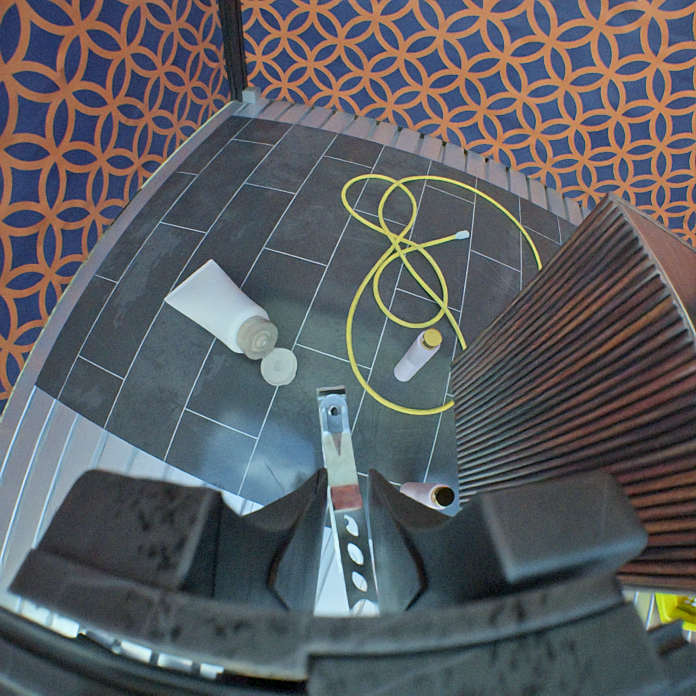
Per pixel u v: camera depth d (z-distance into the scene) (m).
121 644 0.207
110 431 0.289
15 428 0.267
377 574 0.098
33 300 0.289
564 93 0.358
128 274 0.358
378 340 0.363
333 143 0.486
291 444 0.313
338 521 0.120
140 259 0.367
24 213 0.237
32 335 0.301
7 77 0.149
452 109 0.467
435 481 0.314
